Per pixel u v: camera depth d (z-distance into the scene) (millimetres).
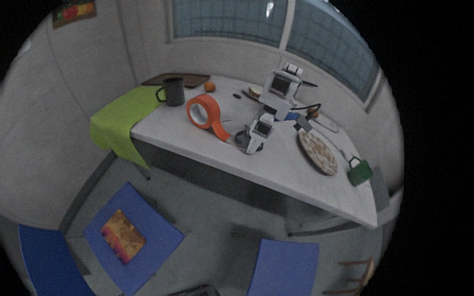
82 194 838
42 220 384
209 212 866
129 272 291
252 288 254
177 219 835
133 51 693
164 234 396
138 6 300
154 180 1031
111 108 427
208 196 944
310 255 278
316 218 727
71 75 395
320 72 337
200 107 379
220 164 253
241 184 1001
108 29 388
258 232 748
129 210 445
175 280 561
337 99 341
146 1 267
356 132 341
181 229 790
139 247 356
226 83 570
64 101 446
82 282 143
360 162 148
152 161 1156
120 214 429
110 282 475
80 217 760
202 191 971
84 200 869
